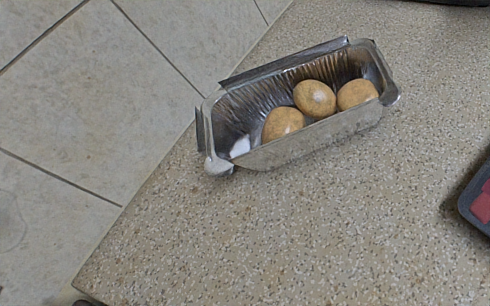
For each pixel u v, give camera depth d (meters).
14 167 0.206
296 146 0.294
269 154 0.283
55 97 0.223
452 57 0.387
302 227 0.278
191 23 0.321
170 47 0.305
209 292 0.250
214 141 0.273
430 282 0.253
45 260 0.235
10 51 0.191
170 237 0.275
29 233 0.222
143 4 0.271
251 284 0.253
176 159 0.318
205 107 0.292
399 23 0.424
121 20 0.257
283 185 0.300
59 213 0.240
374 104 0.287
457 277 0.254
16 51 0.195
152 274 0.258
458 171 0.305
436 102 0.350
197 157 0.318
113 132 0.270
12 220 0.210
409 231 0.275
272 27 0.427
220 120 0.297
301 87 0.293
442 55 0.390
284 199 0.292
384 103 0.290
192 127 0.339
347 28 0.421
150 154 0.308
